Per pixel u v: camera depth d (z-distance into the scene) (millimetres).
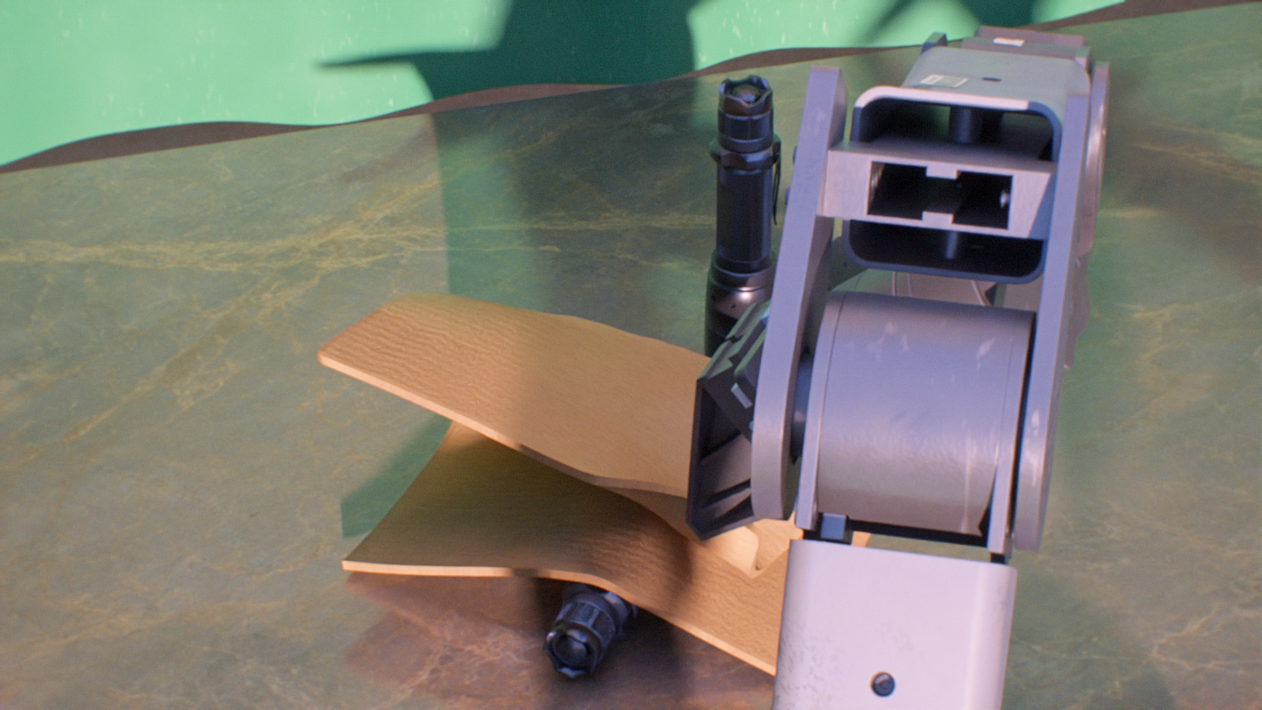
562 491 1314
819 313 847
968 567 789
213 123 1672
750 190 1348
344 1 1593
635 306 1480
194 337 1461
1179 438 1385
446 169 1589
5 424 1403
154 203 1564
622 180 1578
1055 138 846
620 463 1259
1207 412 1401
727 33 1676
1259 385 1419
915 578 792
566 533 1281
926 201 867
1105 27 1713
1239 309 1473
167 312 1479
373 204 1561
